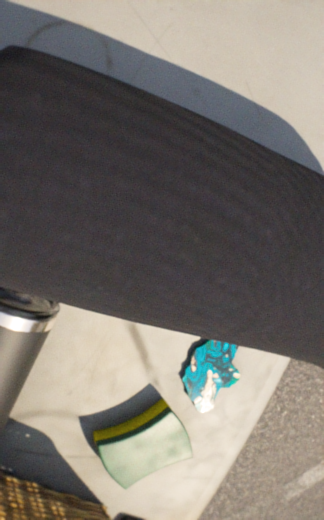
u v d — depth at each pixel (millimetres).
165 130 247
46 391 407
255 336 304
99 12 353
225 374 457
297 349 325
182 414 458
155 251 246
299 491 1608
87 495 445
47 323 321
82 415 423
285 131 431
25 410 404
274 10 402
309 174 301
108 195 229
